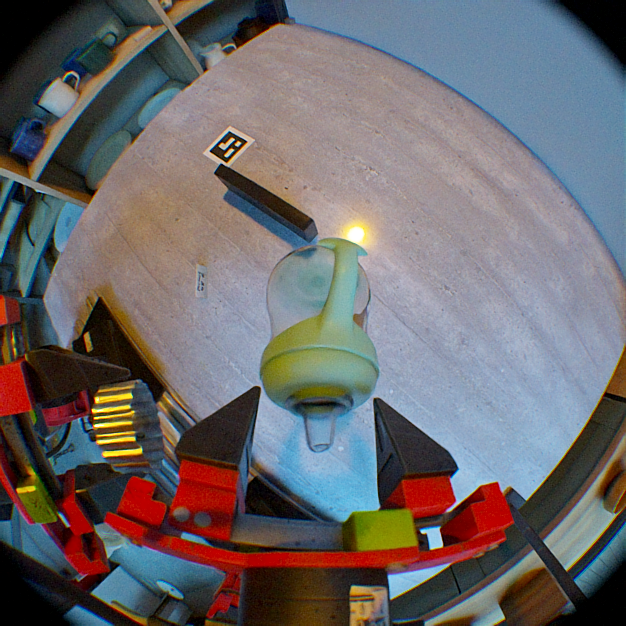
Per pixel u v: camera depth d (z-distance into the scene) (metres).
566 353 0.322
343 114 0.372
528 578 0.230
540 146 0.305
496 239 0.343
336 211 0.370
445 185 0.353
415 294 0.356
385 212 0.363
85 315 0.422
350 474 0.360
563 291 0.326
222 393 0.383
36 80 0.249
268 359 0.142
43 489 0.065
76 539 0.074
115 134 0.664
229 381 0.382
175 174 0.403
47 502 0.062
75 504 0.078
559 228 0.327
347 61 0.374
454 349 0.348
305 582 0.053
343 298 0.138
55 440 1.081
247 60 0.398
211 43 0.597
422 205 0.357
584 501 0.228
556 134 0.253
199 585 1.147
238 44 0.620
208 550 0.065
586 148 0.217
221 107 0.398
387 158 0.363
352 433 0.361
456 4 0.164
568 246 0.324
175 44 0.424
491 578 0.255
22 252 0.772
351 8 0.283
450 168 0.352
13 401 0.065
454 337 0.349
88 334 0.368
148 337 0.400
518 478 0.325
